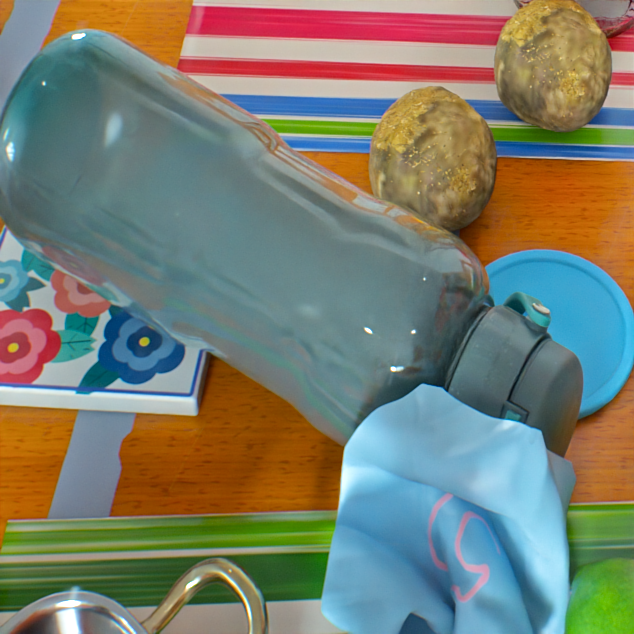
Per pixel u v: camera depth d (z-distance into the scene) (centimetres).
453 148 67.1
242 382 63.7
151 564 57.6
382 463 53.4
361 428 53.3
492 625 52.6
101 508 59.2
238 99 75.2
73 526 58.5
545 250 68.9
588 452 62.3
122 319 64.4
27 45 77.1
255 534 58.7
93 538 58.2
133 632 52.6
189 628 55.9
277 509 59.6
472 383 56.1
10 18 78.4
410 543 56.4
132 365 62.8
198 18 79.2
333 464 61.2
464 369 56.2
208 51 77.5
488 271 67.9
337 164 72.6
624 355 65.1
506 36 73.3
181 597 53.5
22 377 62.1
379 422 53.3
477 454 52.5
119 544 58.1
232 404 62.9
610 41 79.7
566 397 56.6
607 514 60.2
